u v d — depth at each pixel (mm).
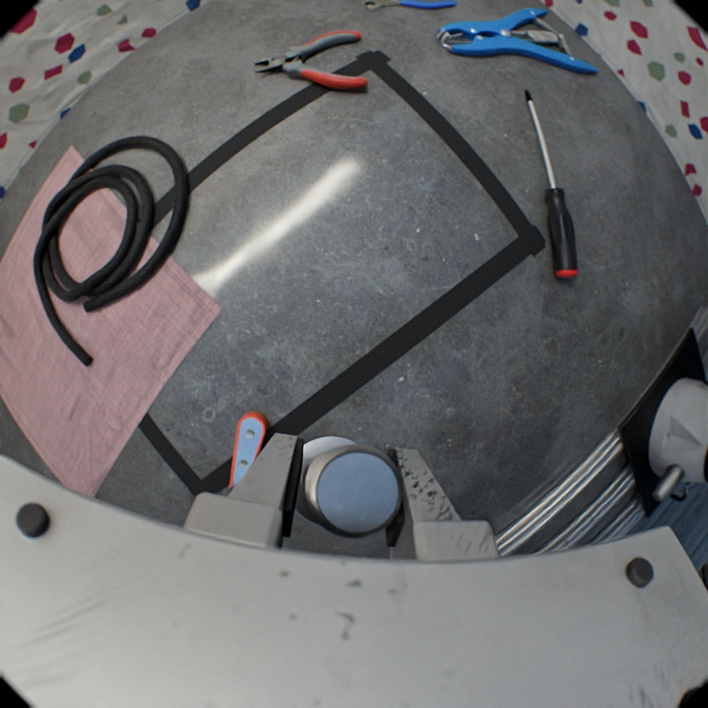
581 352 300
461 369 296
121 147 248
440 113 268
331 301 285
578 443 312
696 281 300
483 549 55
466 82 264
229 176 267
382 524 64
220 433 293
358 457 67
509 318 293
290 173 270
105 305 273
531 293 291
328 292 284
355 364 291
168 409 288
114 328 276
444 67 261
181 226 270
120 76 240
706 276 301
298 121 264
